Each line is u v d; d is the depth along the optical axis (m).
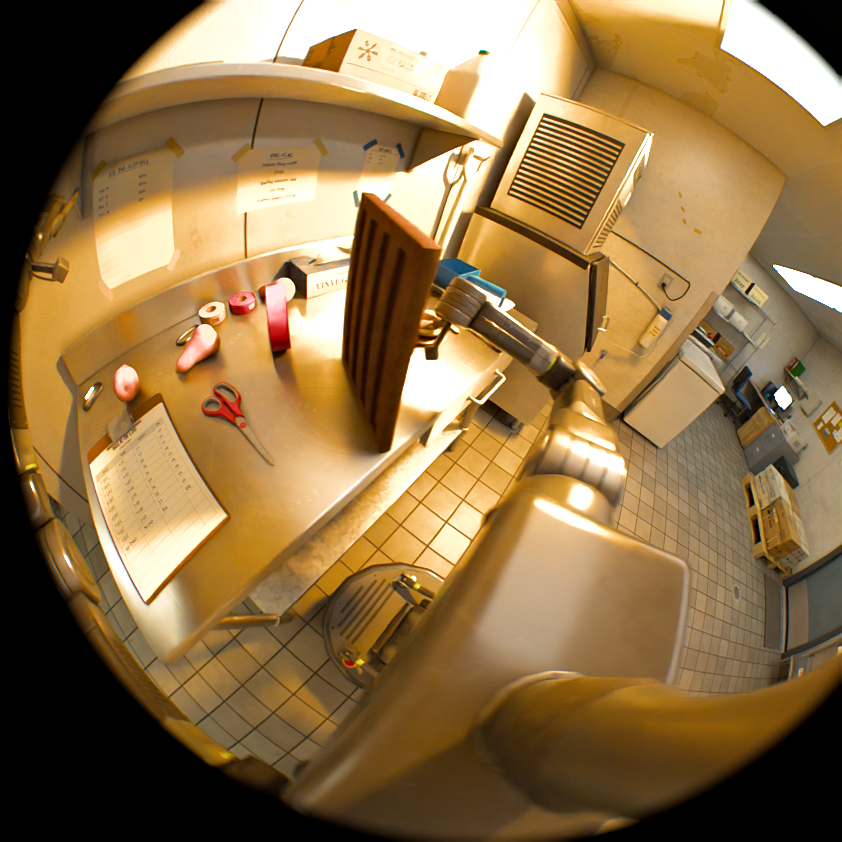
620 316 1.824
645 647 0.093
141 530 0.150
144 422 0.244
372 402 0.412
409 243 0.234
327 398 0.465
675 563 0.140
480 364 0.698
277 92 0.230
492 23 0.410
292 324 0.557
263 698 0.319
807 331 2.659
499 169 1.195
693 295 1.481
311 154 0.472
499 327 0.465
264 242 0.540
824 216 0.616
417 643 0.096
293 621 0.642
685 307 1.547
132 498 0.164
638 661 0.086
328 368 0.514
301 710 0.358
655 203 1.336
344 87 0.245
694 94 0.687
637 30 0.408
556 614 0.111
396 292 0.293
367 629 0.600
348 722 0.059
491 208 1.245
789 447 2.293
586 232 1.093
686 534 1.600
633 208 1.428
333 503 0.345
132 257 0.220
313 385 0.472
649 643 0.095
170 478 0.229
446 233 1.135
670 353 1.739
